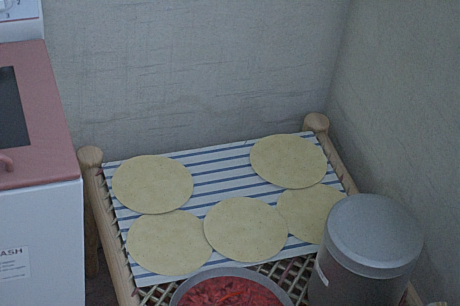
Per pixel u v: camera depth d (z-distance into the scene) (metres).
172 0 1.783
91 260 2.131
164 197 1.840
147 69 1.891
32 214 1.367
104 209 1.806
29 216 1.368
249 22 1.886
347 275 1.536
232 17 1.862
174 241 1.759
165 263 1.717
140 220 1.791
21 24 1.557
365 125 1.946
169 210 1.813
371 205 1.600
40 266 1.461
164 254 1.733
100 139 1.994
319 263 1.607
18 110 1.427
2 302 1.498
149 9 1.781
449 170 1.633
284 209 1.851
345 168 1.965
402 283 1.561
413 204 1.785
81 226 1.422
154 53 1.866
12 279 1.462
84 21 1.752
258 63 1.979
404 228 1.566
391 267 1.500
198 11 1.823
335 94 2.076
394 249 1.528
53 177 1.329
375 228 1.559
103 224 1.781
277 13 1.893
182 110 2.009
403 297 1.712
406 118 1.763
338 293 1.578
